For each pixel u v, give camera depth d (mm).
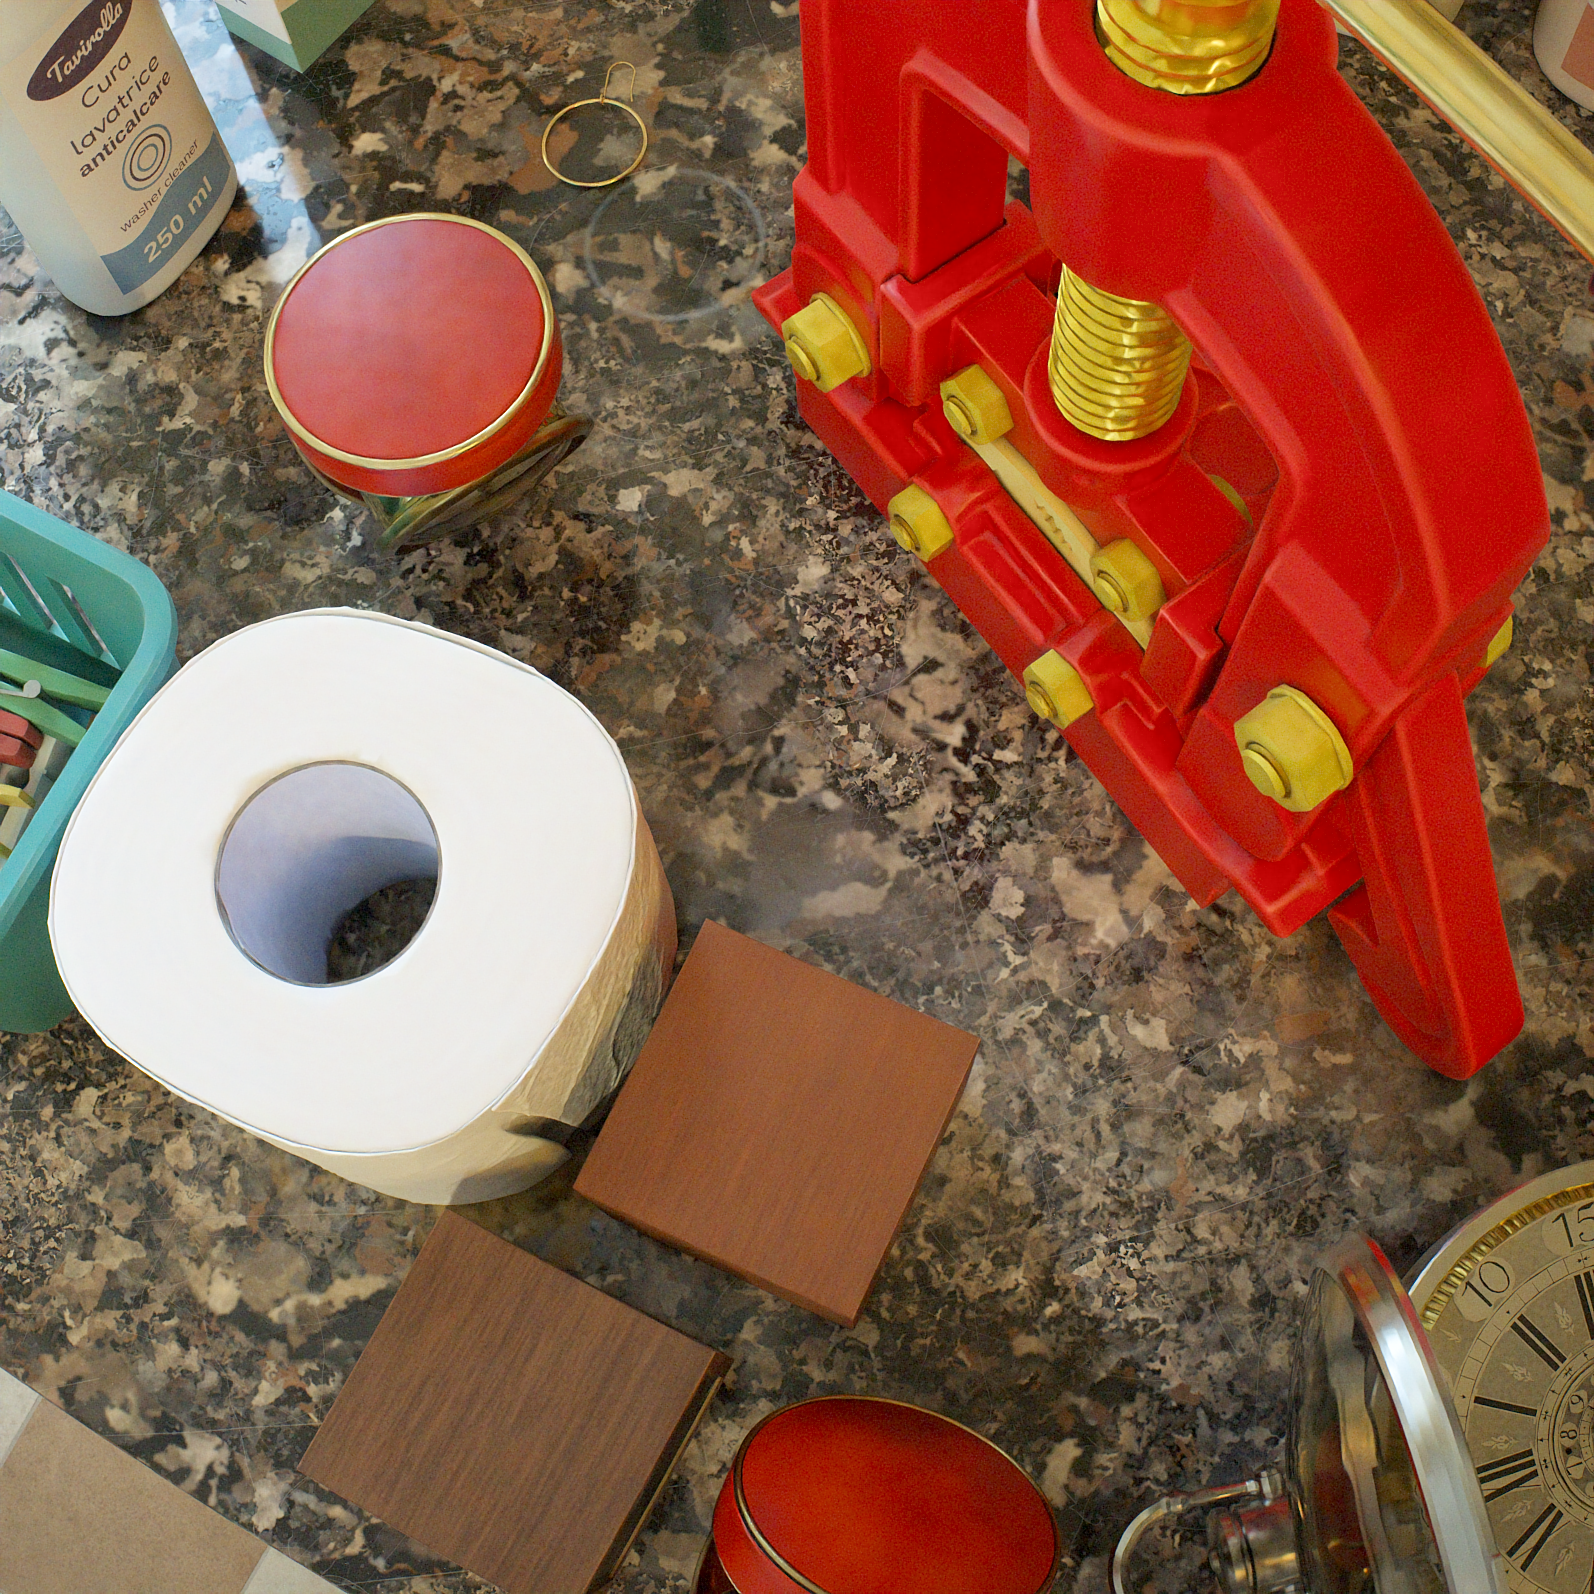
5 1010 436
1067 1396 406
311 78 601
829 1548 335
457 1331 371
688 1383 361
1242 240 297
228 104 601
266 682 411
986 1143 435
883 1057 386
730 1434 412
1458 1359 357
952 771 477
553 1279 373
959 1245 425
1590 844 446
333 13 598
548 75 590
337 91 597
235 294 567
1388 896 390
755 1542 338
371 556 523
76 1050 471
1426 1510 252
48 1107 464
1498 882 445
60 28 472
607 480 525
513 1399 363
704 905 470
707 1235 374
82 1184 455
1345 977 441
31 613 503
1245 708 381
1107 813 467
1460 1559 245
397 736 402
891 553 506
